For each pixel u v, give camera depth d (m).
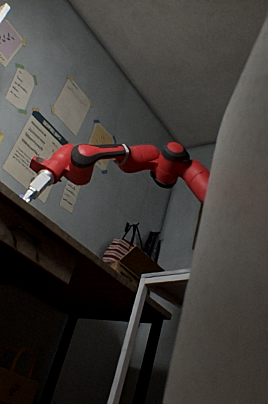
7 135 2.072
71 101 2.462
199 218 2.908
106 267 1.604
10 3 2.180
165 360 2.468
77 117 2.487
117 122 2.794
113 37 2.686
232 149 0.591
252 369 0.269
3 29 2.123
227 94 2.839
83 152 1.611
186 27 2.490
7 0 2.166
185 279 1.406
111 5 2.495
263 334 0.268
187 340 0.520
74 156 1.615
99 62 2.714
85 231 2.434
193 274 0.622
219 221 0.534
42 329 2.107
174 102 3.028
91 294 1.890
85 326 2.347
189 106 3.023
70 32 2.525
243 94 0.632
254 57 0.626
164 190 3.162
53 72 2.373
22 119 2.158
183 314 0.609
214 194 0.639
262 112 0.461
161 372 2.439
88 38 2.653
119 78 2.868
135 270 1.942
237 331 0.325
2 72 2.090
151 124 3.122
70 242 1.468
